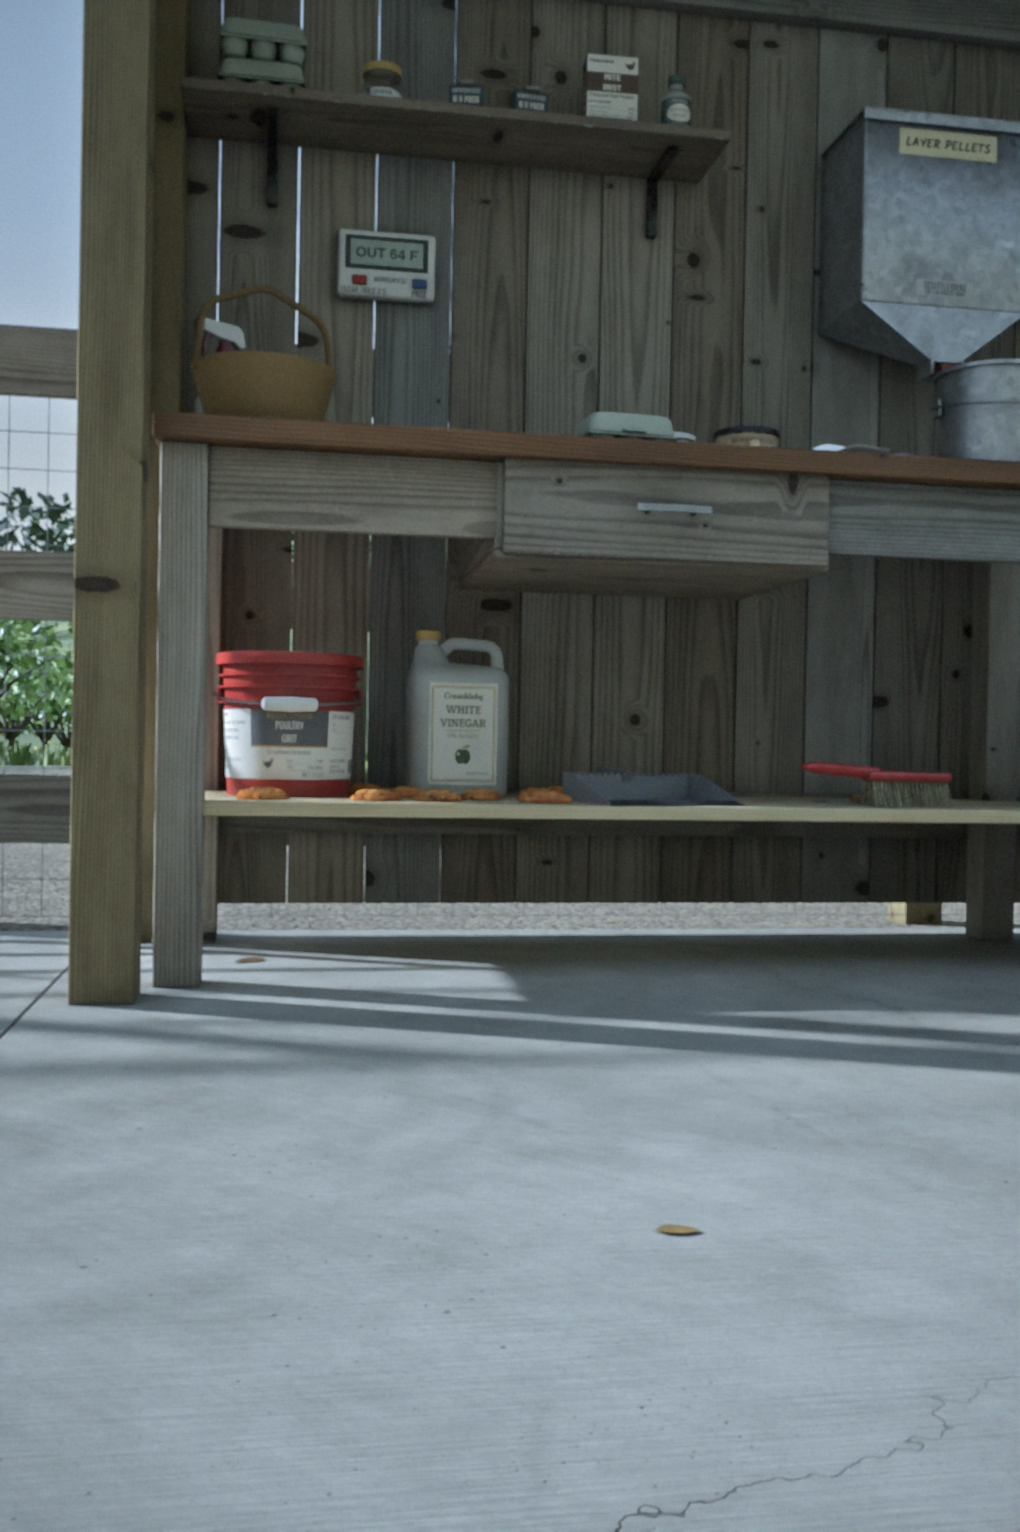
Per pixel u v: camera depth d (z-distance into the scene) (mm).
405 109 2393
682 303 2685
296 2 2552
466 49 2606
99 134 1840
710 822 2671
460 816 2074
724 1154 1228
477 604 2626
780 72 2711
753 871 2728
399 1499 657
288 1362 800
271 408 2072
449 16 2600
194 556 1992
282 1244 988
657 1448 710
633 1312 881
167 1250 972
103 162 1841
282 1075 1487
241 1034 1691
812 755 2745
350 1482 672
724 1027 1790
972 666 2739
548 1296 904
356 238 2549
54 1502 649
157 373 2433
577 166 2615
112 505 1850
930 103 2765
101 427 1846
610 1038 1709
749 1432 728
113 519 1851
